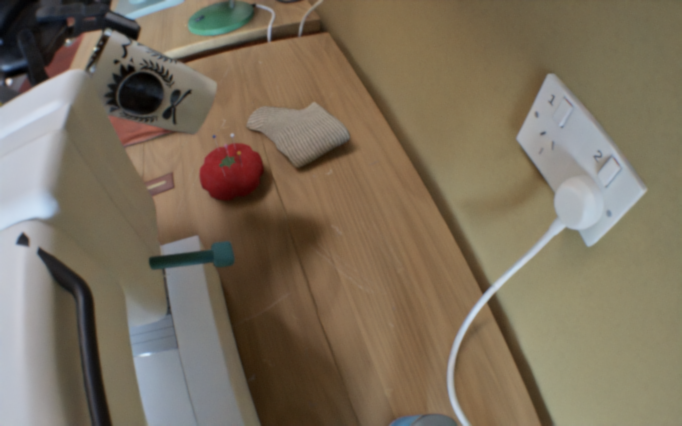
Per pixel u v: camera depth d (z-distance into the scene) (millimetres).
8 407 61
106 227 151
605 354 237
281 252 418
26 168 106
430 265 417
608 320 233
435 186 493
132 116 248
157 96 244
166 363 259
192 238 324
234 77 591
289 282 399
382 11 477
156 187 456
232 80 586
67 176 118
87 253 132
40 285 91
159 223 430
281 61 618
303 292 394
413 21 409
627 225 203
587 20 182
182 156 490
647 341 188
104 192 157
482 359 357
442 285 404
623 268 212
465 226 442
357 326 376
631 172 183
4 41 155
